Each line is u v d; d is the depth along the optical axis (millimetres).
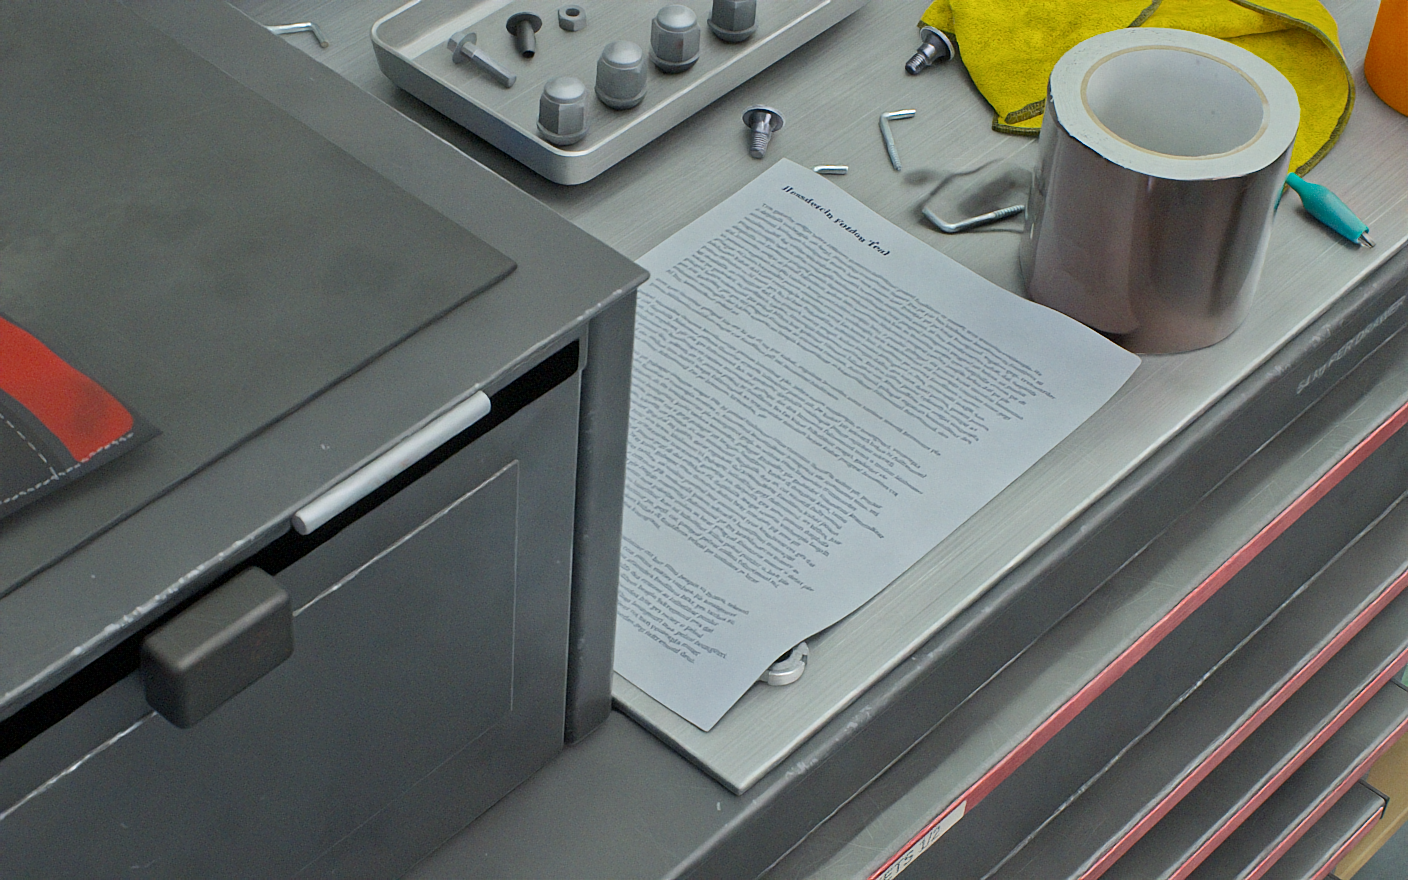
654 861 1102
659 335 1302
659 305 1317
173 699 875
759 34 1448
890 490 1241
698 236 1353
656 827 1114
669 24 1401
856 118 1424
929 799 1213
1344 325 1354
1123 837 1428
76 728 876
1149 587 1307
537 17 1424
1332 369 1387
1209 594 1326
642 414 1265
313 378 937
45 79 1038
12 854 882
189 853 959
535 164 1356
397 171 1018
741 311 1317
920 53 1449
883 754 1206
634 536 1213
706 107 1423
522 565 1030
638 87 1389
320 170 1011
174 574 877
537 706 1095
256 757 959
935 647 1188
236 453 915
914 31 1477
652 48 1421
